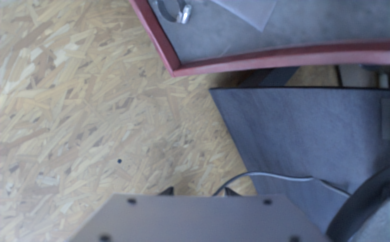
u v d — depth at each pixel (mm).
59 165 318
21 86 271
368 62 152
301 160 395
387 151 251
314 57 188
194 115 462
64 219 324
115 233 105
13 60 258
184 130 451
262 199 155
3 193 260
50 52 292
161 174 429
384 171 151
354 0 144
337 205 392
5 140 262
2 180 260
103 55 345
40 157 298
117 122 371
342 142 306
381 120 236
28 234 284
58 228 317
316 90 289
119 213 129
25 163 284
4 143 261
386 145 248
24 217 282
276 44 233
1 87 251
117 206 139
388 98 211
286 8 197
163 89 416
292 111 344
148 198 156
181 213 134
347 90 253
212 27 279
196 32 303
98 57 340
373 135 257
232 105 437
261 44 247
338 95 268
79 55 321
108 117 361
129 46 369
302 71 699
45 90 295
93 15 324
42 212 301
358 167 306
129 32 365
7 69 254
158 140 420
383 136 242
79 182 339
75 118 329
